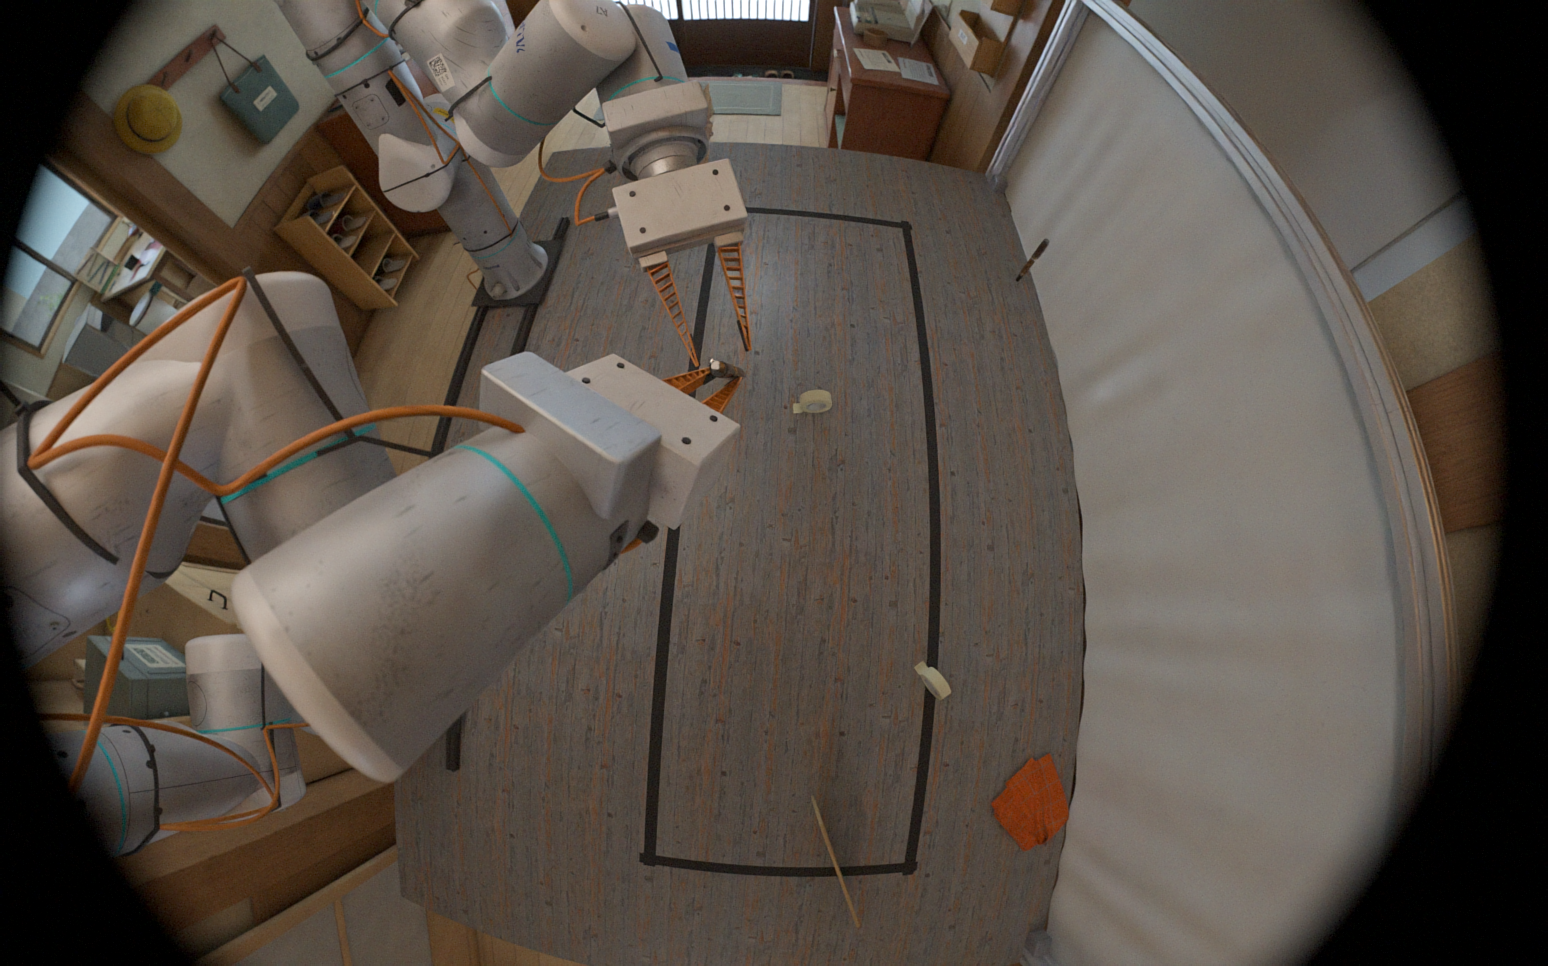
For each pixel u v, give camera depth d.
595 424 0.192
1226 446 0.388
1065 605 0.660
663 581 0.692
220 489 0.109
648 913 0.499
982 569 0.688
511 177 2.224
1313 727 0.193
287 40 0.875
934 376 0.803
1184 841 0.293
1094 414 0.685
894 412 0.780
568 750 0.599
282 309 0.131
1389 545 0.159
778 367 0.810
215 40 0.577
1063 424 0.771
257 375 0.122
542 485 0.178
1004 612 0.662
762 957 0.467
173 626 0.543
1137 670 0.491
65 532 0.052
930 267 0.890
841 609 0.675
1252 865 0.188
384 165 0.433
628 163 0.398
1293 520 0.278
